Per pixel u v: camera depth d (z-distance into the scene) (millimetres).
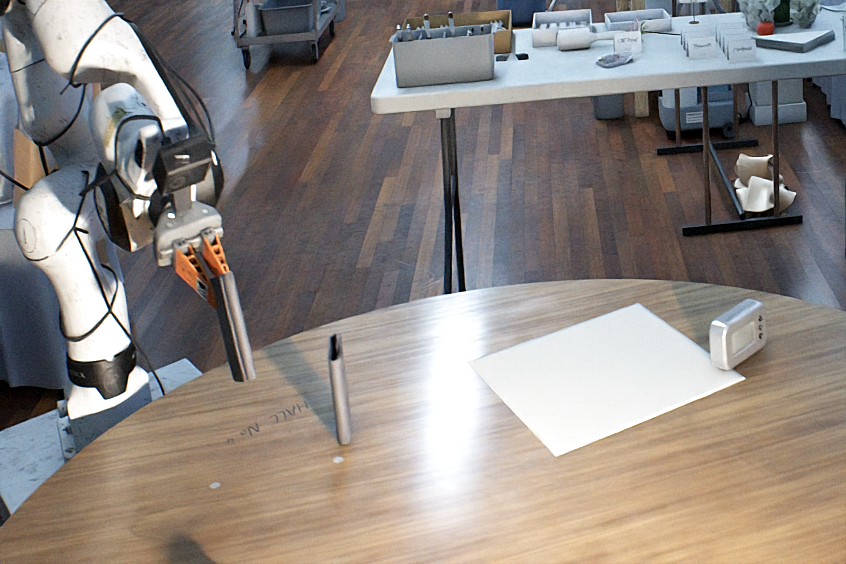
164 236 1371
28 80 1654
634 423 1672
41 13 1504
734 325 1798
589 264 4360
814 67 3532
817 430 1636
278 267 4366
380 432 1661
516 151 5597
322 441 1637
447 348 1905
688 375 1798
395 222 4782
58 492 1492
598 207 4895
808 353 1849
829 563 1360
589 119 6043
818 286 4135
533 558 1386
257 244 4578
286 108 6390
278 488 1523
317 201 5023
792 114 5887
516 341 1923
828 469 1544
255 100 6562
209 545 1399
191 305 4050
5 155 3460
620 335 1932
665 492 1510
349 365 1854
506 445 1626
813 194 4969
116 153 1407
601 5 8654
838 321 1947
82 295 1707
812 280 4182
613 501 1495
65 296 1703
